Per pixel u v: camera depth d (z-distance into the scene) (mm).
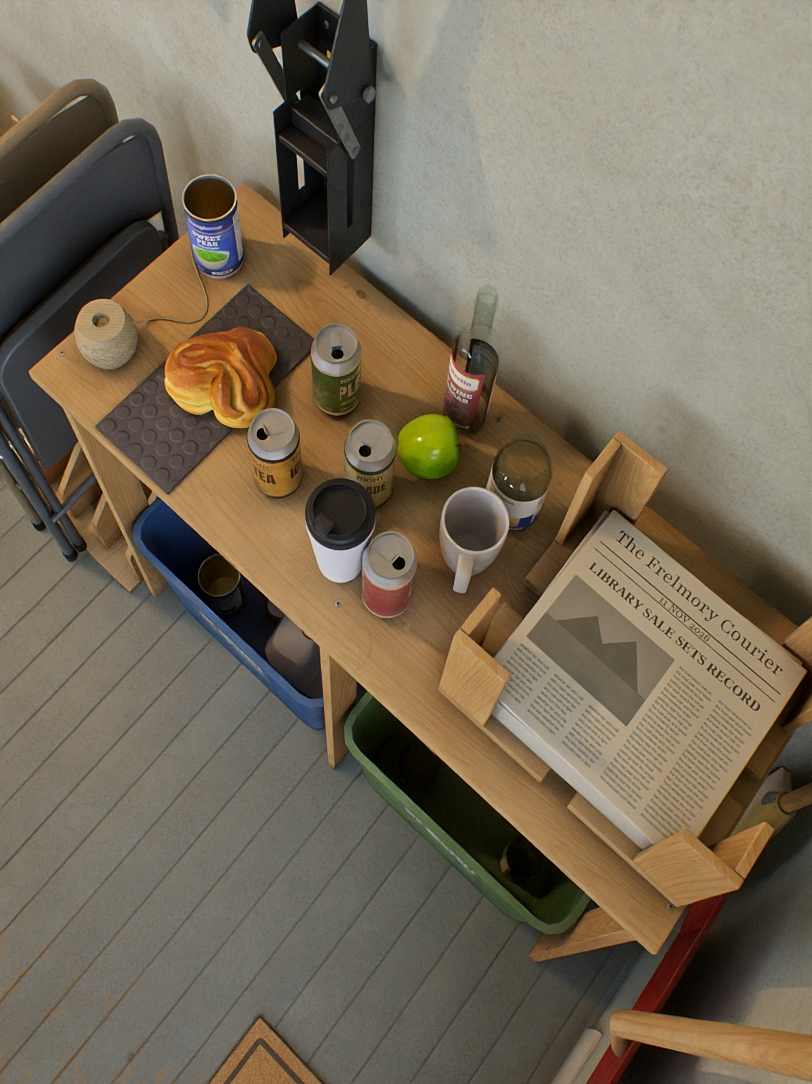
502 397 1340
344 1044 1748
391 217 1293
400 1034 1760
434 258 1288
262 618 2039
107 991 1758
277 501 1260
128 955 1783
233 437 1292
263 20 1063
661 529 1278
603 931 1304
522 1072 1748
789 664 1120
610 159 964
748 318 979
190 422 1292
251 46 1073
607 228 1031
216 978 1777
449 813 1910
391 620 1208
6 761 1901
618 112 919
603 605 1135
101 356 1278
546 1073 1750
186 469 1265
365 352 1355
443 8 983
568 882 1713
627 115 914
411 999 1783
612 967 1824
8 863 1830
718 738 1082
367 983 1788
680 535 1276
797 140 810
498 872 1873
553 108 971
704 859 924
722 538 1262
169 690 1973
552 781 1144
